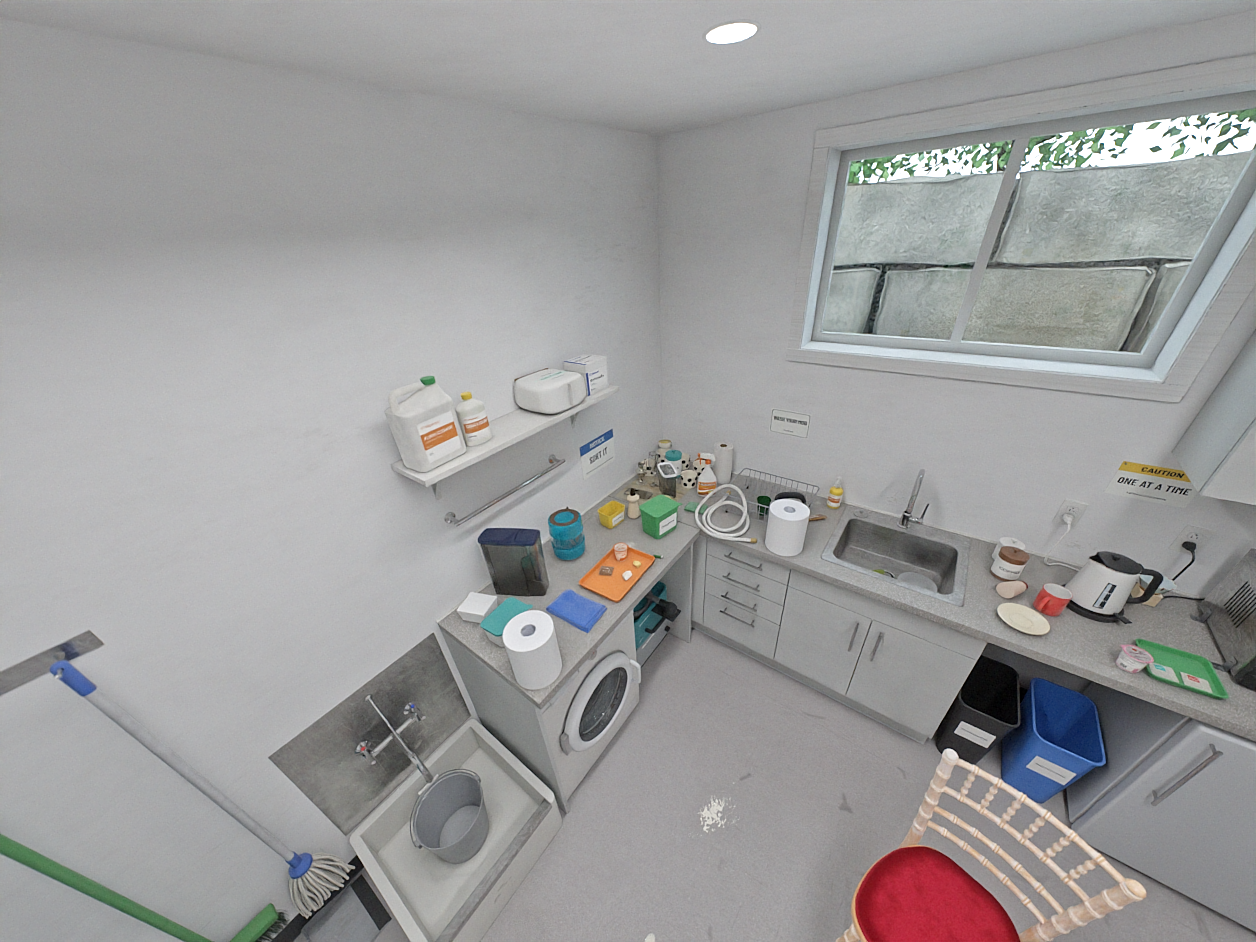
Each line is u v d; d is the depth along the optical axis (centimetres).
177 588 107.9
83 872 108.0
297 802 149.0
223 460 108.3
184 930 123.7
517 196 153.8
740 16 89.8
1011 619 157.6
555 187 165.7
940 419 186.0
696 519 222.1
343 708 153.1
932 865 131.9
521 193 154.8
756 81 133.3
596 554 205.8
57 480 88.0
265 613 125.2
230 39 83.1
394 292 129.8
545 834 177.5
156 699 110.5
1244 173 125.4
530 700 146.4
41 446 85.3
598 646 164.5
